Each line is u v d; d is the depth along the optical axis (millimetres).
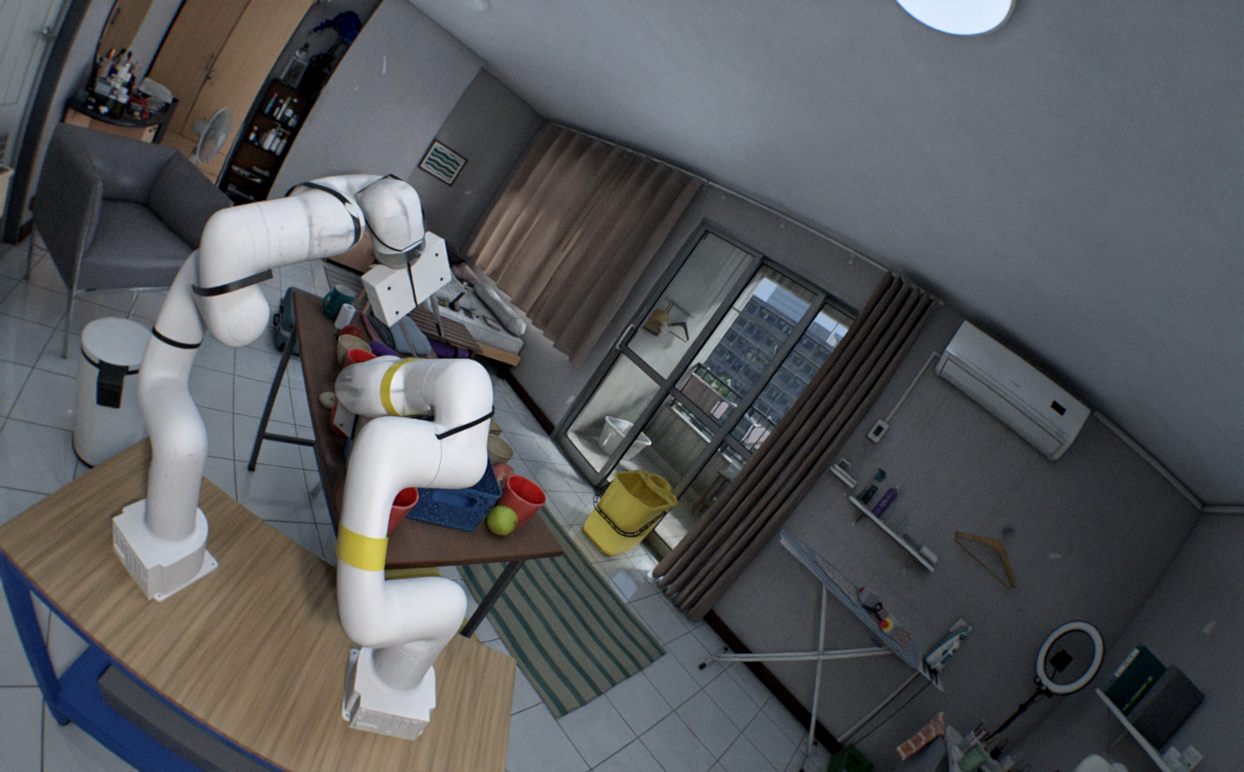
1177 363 926
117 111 1103
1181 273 698
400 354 1396
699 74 1828
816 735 2084
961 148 1122
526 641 1647
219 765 473
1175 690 702
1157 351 993
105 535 386
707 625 2580
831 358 2349
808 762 1860
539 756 1214
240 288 368
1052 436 1672
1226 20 227
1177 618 1010
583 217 3779
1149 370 1097
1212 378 795
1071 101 651
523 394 3866
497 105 4245
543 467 3084
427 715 525
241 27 1987
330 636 587
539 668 1560
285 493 1423
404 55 3113
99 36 869
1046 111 739
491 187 4817
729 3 1212
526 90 3884
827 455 2260
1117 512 1509
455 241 4936
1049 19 524
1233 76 276
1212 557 983
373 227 520
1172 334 873
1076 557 1593
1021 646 1646
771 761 1751
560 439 3583
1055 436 1654
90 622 291
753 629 2454
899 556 2117
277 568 612
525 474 2841
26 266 857
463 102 3998
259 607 531
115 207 1053
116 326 832
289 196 441
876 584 2148
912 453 2191
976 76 827
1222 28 241
